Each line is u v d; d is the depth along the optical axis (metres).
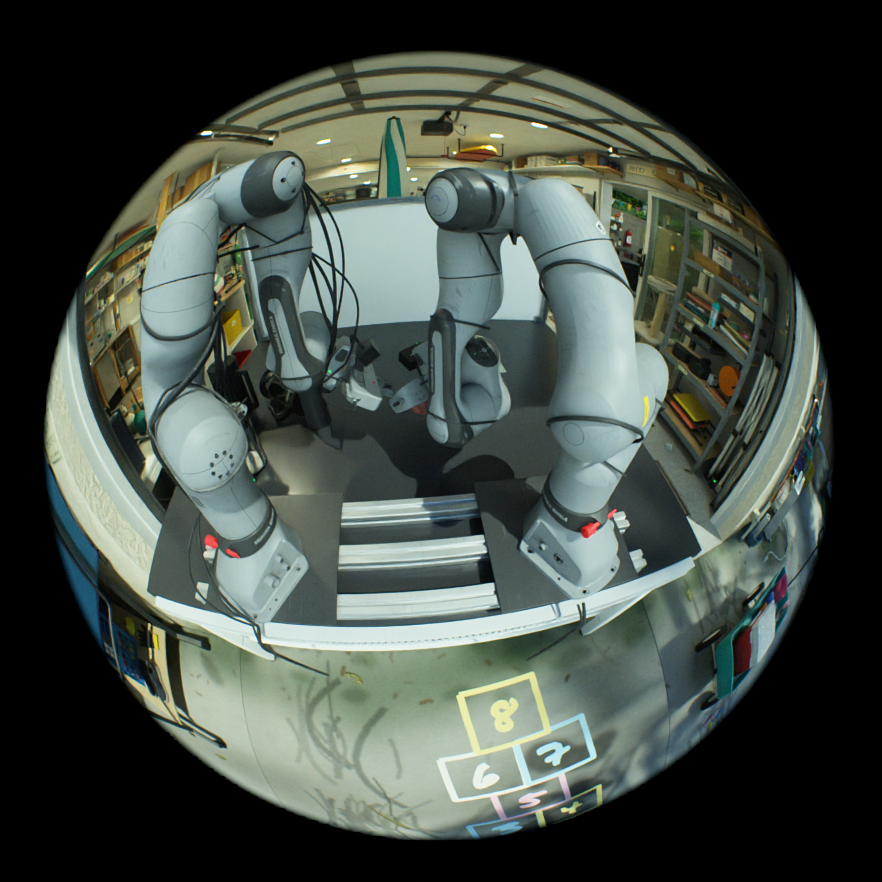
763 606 0.634
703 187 0.806
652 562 0.581
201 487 0.274
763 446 1.008
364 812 0.401
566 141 1.965
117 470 0.526
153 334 0.212
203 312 0.260
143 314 0.202
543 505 0.536
